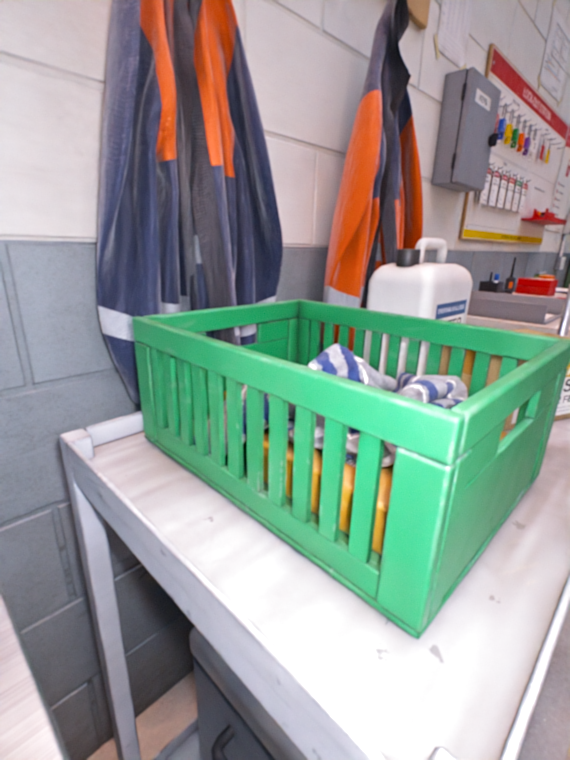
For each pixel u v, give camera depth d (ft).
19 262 1.888
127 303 2.011
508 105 5.061
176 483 1.442
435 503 0.755
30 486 2.174
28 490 2.172
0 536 2.128
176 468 1.538
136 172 1.860
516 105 5.492
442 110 4.202
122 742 2.117
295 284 3.285
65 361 2.145
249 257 2.395
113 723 2.105
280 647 0.862
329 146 3.169
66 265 2.034
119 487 1.410
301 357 2.253
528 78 5.681
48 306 2.022
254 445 1.161
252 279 2.449
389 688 0.787
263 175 2.187
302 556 1.117
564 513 1.328
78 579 2.523
